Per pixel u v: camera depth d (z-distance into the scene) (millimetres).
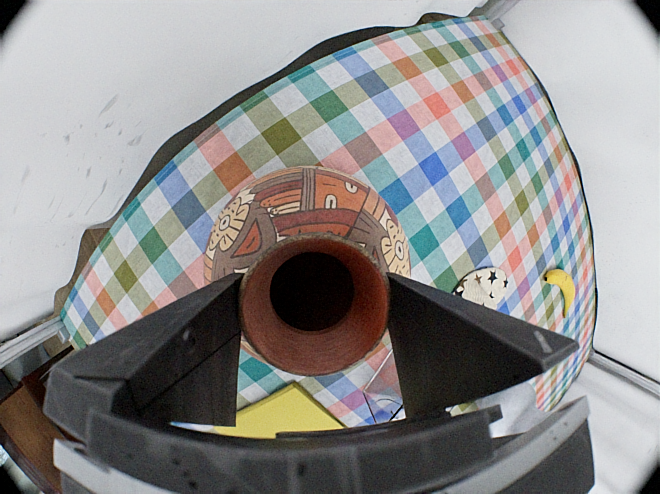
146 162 194
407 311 90
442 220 254
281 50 173
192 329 51
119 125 124
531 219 279
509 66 244
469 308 62
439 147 242
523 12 163
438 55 227
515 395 233
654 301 154
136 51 77
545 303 310
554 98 254
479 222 262
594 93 160
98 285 202
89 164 116
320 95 217
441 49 226
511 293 288
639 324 210
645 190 139
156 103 138
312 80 213
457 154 247
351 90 220
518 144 260
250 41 137
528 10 151
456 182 251
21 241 86
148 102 130
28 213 72
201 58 125
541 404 381
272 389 251
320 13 151
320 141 224
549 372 356
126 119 127
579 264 323
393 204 243
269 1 101
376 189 238
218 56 135
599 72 123
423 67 227
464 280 262
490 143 252
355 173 233
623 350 266
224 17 97
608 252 289
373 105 226
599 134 197
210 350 61
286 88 211
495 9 193
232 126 209
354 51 214
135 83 102
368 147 231
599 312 374
